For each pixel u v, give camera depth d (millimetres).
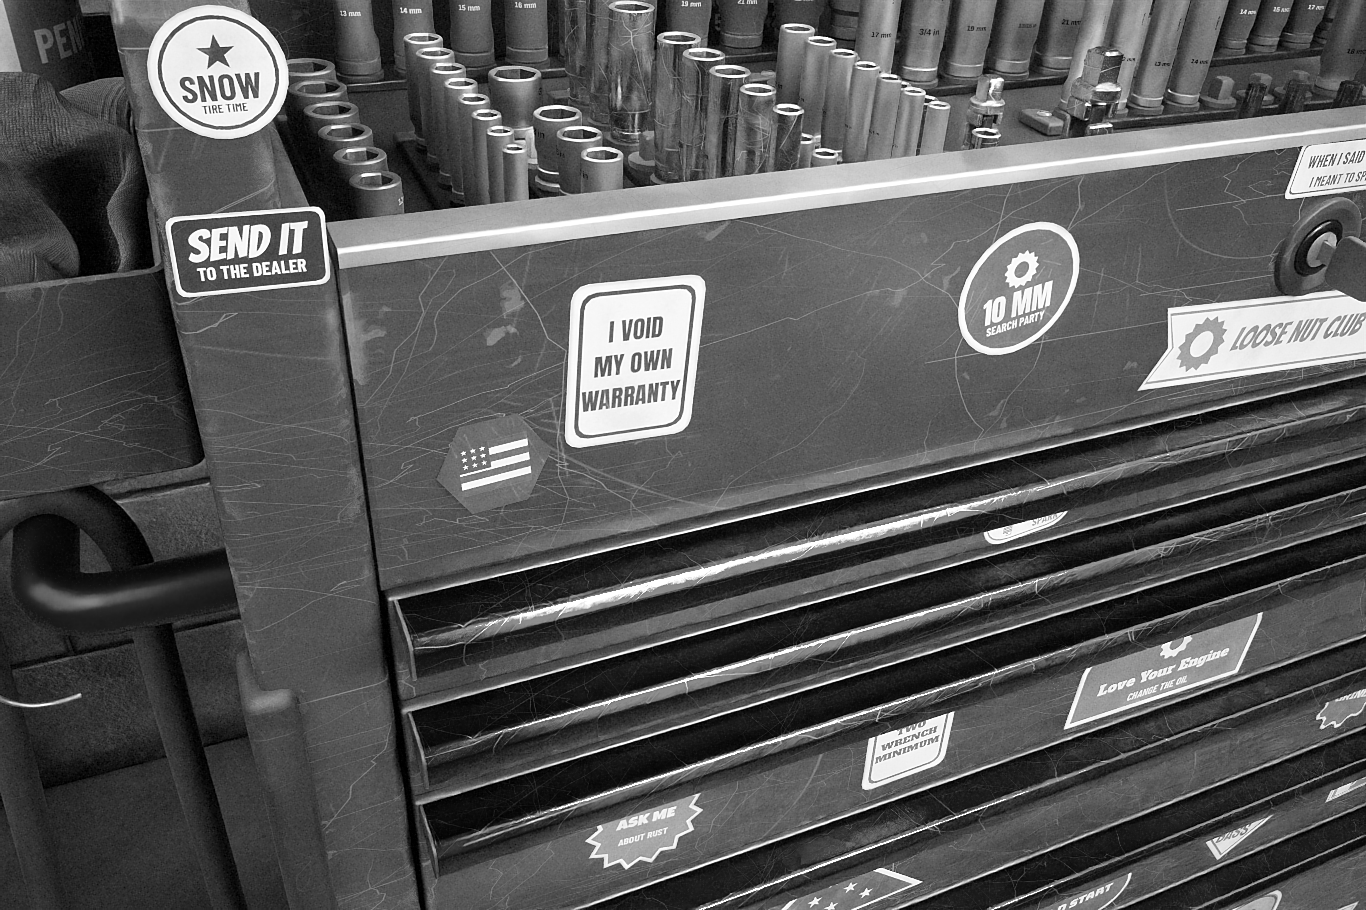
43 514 470
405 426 366
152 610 441
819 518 454
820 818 597
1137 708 664
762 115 449
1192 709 676
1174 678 662
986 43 703
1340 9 706
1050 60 736
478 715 434
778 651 471
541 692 445
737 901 558
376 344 346
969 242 420
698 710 503
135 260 383
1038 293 448
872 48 675
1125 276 464
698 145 502
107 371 366
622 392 393
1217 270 485
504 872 509
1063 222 434
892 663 544
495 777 476
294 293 326
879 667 541
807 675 482
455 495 387
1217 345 511
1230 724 673
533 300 360
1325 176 480
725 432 422
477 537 401
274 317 327
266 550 367
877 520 455
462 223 345
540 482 399
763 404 422
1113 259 456
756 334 403
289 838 431
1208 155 445
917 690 530
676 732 502
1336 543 640
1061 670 561
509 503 398
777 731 505
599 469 407
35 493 379
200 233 306
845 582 497
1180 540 548
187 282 311
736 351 404
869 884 646
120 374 369
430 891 495
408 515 384
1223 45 805
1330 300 527
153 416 381
